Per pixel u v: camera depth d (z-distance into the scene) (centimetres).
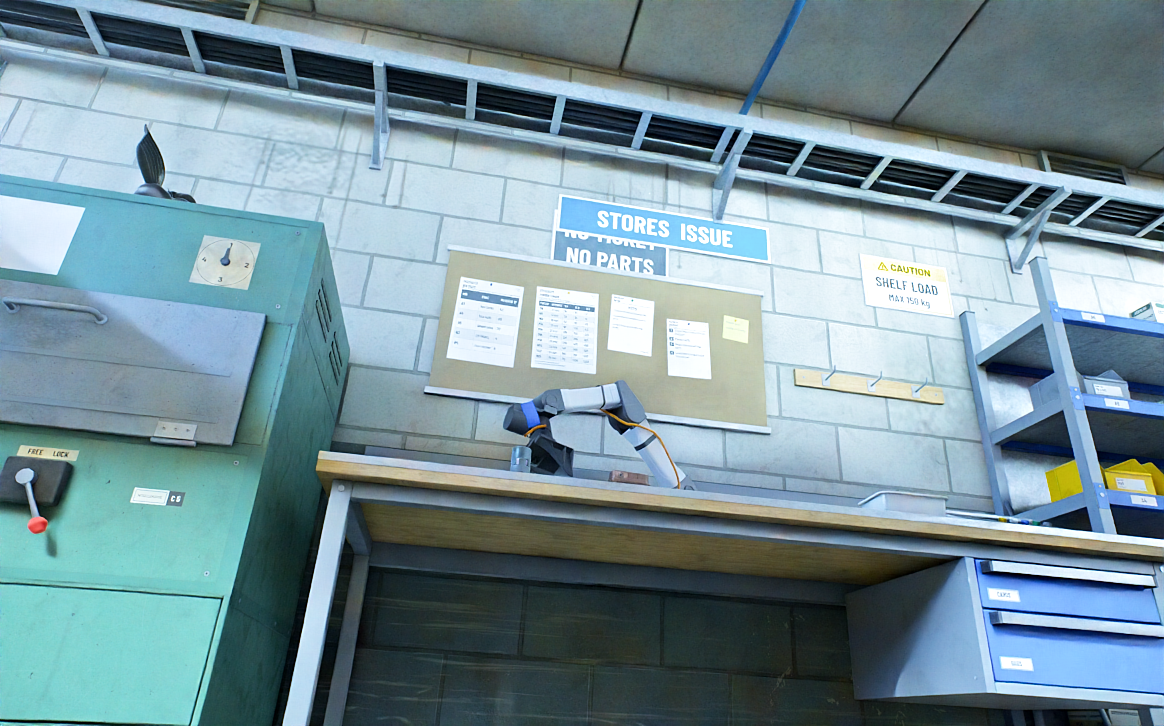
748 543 188.1
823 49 295.2
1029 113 319.8
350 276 247.2
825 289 283.4
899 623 195.6
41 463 138.7
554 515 159.9
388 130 273.4
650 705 209.8
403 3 285.0
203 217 169.4
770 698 216.9
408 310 246.1
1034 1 272.2
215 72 256.7
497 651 207.9
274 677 185.2
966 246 307.0
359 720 194.3
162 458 146.0
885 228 302.4
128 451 145.4
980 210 301.1
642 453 210.2
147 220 166.4
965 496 257.7
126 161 248.8
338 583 207.2
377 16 290.8
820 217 298.1
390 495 154.9
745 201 293.9
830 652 225.9
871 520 169.5
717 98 314.7
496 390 238.7
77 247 160.6
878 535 172.7
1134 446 266.2
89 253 160.6
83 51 249.8
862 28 285.7
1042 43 288.1
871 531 172.1
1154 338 258.4
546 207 274.2
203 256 165.4
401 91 263.5
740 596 222.8
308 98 273.9
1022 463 266.6
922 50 293.4
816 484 248.6
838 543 169.9
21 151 242.9
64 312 152.6
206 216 169.7
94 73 260.6
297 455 179.1
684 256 277.0
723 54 299.7
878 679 201.5
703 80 312.1
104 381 148.5
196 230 167.7
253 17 281.3
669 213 283.2
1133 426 250.2
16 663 127.7
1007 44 289.2
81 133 249.8
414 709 197.9
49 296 153.4
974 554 175.4
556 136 274.9
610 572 216.0
